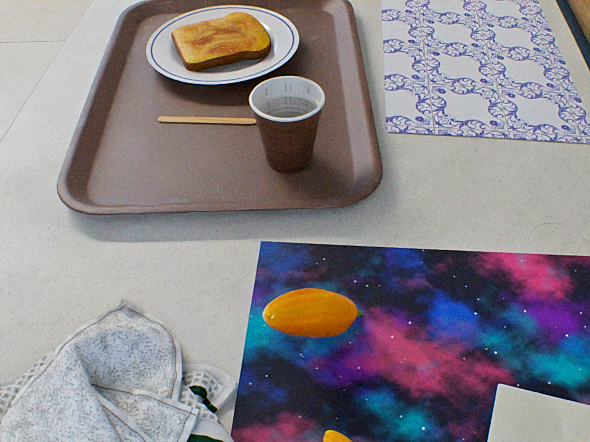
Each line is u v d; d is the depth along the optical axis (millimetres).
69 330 497
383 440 427
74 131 645
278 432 433
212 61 715
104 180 615
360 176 606
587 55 1299
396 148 646
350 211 585
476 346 478
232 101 700
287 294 450
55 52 2180
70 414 386
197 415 419
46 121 690
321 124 669
